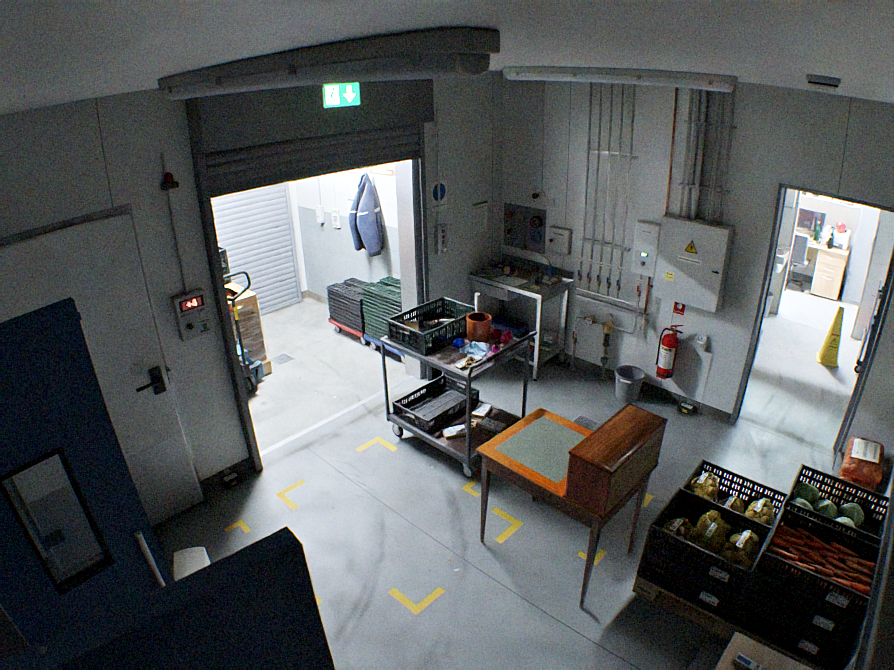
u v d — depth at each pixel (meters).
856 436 3.705
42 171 2.524
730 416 4.481
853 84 1.549
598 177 4.661
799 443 4.182
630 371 4.995
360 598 3.060
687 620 2.794
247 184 3.412
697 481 3.164
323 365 5.648
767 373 5.258
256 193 6.340
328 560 3.326
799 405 4.695
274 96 3.222
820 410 4.595
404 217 4.751
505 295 5.179
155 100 2.870
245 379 5.046
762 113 3.513
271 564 0.652
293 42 1.007
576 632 2.800
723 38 0.799
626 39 1.013
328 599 3.048
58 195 2.630
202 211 3.271
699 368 4.567
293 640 0.721
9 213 2.453
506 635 2.811
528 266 5.464
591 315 5.119
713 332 4.374
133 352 3.126
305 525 3.605
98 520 1.712
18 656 0.483
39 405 1.475
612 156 4.452
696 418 4.613
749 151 3.684
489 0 0.570
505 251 5.678
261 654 0.687
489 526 3.585
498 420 4.341
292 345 6.077
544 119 4.828
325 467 4.170
